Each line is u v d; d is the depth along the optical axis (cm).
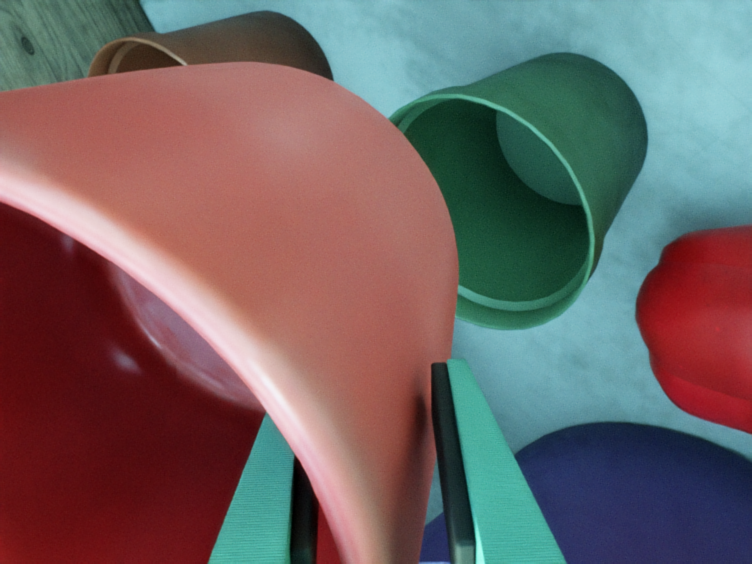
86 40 49.0
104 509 18.2
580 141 33.1
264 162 12.0
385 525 9.8
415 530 11.2
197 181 10.4
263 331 9.1
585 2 37.5
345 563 9.6
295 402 9.0
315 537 10.1
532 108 32.2
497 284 38.2
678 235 40.1
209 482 19.1
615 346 44.8
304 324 9.8
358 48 44.9
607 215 34.4
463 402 11.2
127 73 14.5
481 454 10.2
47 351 18.9
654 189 39.7
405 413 11.3
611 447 44.1
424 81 43.7
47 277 19.0
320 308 10.3
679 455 42.9
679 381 35.8
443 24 41.6
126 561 17.5
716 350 33.1
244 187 11.0
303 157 13.0
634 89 38.1
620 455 43.3
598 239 32.6
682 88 36.9
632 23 36.8
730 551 37.8
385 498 9.9
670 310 34.6
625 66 37.8
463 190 40.5
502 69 41.1
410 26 42.7
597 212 32.3
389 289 12.4
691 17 35.4
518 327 35.9
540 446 47.5
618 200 35.6
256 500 9.6
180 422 20.2
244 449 19.9
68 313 19.5
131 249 8.8
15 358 18.3
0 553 16.7
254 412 20.6
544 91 34.3
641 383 45.0
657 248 41.0
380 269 12.4
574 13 38.0
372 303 11.6
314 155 13.3
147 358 20.6
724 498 40.5
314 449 9.1
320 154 13.5
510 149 41.9
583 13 37.8
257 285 9.5
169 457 19.5
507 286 38.0
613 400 46.4
